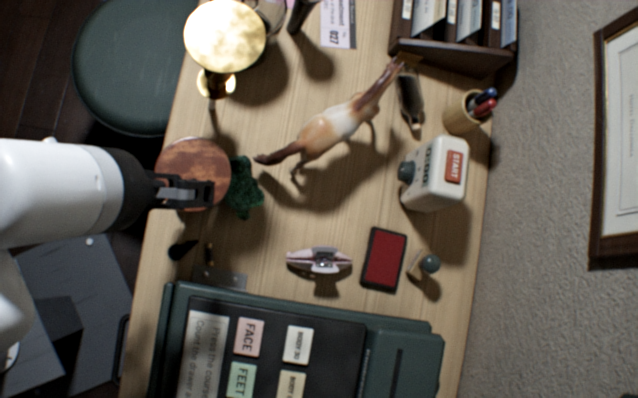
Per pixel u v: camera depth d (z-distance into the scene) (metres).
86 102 1.098
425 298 0.900
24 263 1.493
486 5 0.888
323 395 0.714
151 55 1.108
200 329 0.716
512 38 0.850
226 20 0.610
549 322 0.693
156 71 1.107
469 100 0.909
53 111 1.575
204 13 0.606
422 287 0.901
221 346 0.715
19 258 1.492
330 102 0.911
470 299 0.914
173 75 1.113
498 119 0.949
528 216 0.801
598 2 0.682
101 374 1.497
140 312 0.814
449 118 0.914
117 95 1.090
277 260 0.863
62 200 0.374
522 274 0.786
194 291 0.736
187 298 0.733
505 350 0.784
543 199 0.768
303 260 0.864
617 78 0.614
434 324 0.897
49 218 0.365
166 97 1.108
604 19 0.666
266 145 0.882
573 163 0.707
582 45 0.716
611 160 0.609
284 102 0.896
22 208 0.335
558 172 0.741
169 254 0.831
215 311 0.722
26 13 1.591
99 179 0.421
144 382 0.801
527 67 0.870
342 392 0.716
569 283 0.668
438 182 0.784
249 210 0.864
